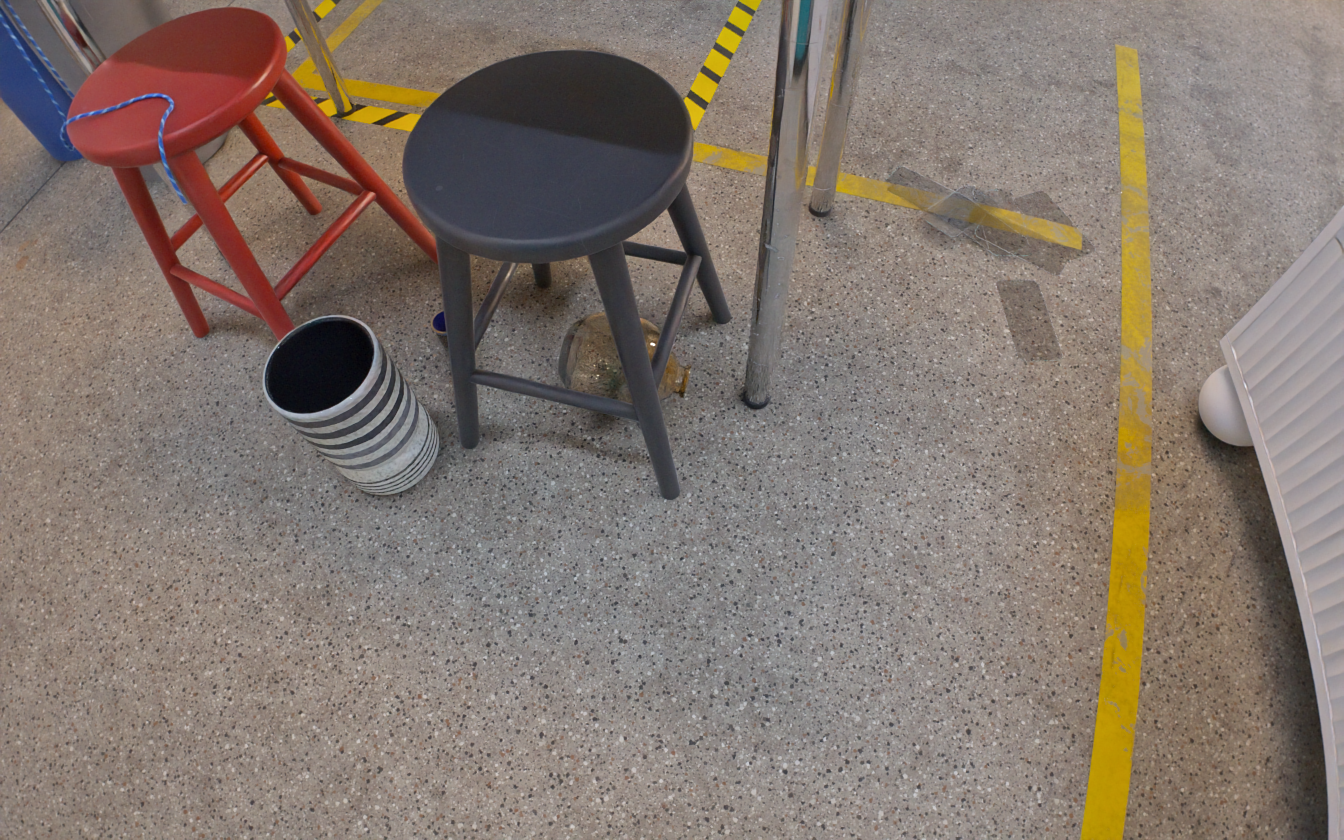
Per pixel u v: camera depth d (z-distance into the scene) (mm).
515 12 1595
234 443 1048
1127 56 1414
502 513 967
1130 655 820
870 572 897
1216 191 1204
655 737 813
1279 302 783
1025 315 1084
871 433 997
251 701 853
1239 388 853
